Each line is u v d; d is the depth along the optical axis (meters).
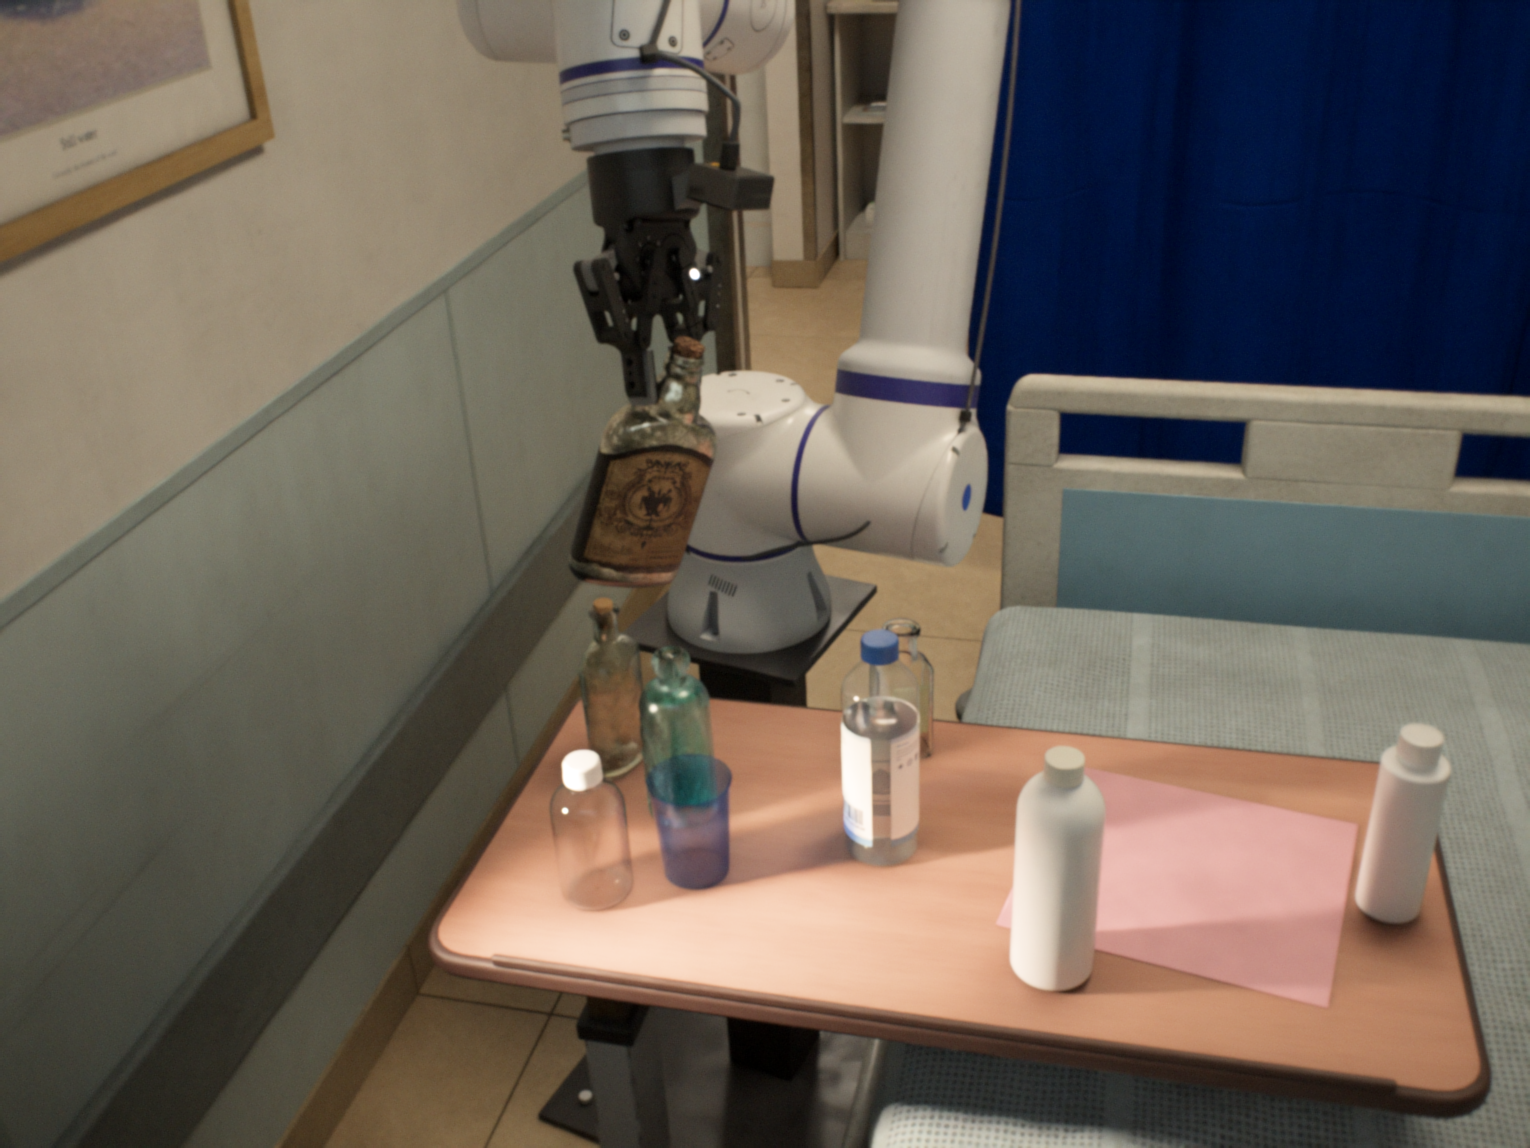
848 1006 1.127
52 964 1.517
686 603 1.770
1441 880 1.230
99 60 1.470
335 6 1.902
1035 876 1.090
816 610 1.805
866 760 1.224
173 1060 1.693
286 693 1.917
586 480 2.897
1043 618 1.997
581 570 1.107
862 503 1.603
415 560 2.241
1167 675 1.849
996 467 3.205
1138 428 3.207
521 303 2.553
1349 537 1.965
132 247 1.555
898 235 1.571
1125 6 2.812
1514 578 1.938
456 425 2.343
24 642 1.444
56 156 1.423
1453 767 1.646
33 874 1.480
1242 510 1.983
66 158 1.437
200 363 1.686
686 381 1.047
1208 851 1.273
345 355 1.988
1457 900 1.463
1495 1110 1.241
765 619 1.741
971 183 1.564
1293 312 2.944
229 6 1.667
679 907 1.244
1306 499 1.956
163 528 1.643
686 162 1.020
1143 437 3.204
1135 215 3.003
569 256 2.750
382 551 2.139
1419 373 2.914
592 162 1.019
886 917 1.222
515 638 2.578
